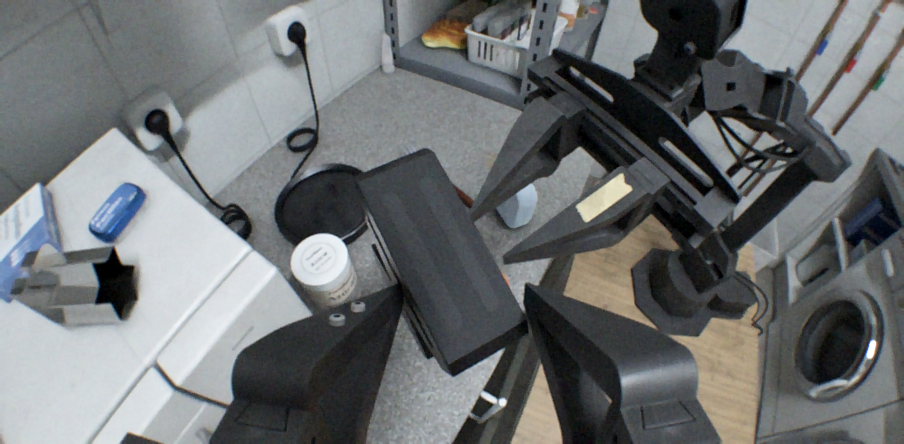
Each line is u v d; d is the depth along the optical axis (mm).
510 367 1195
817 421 826
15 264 191
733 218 1341
